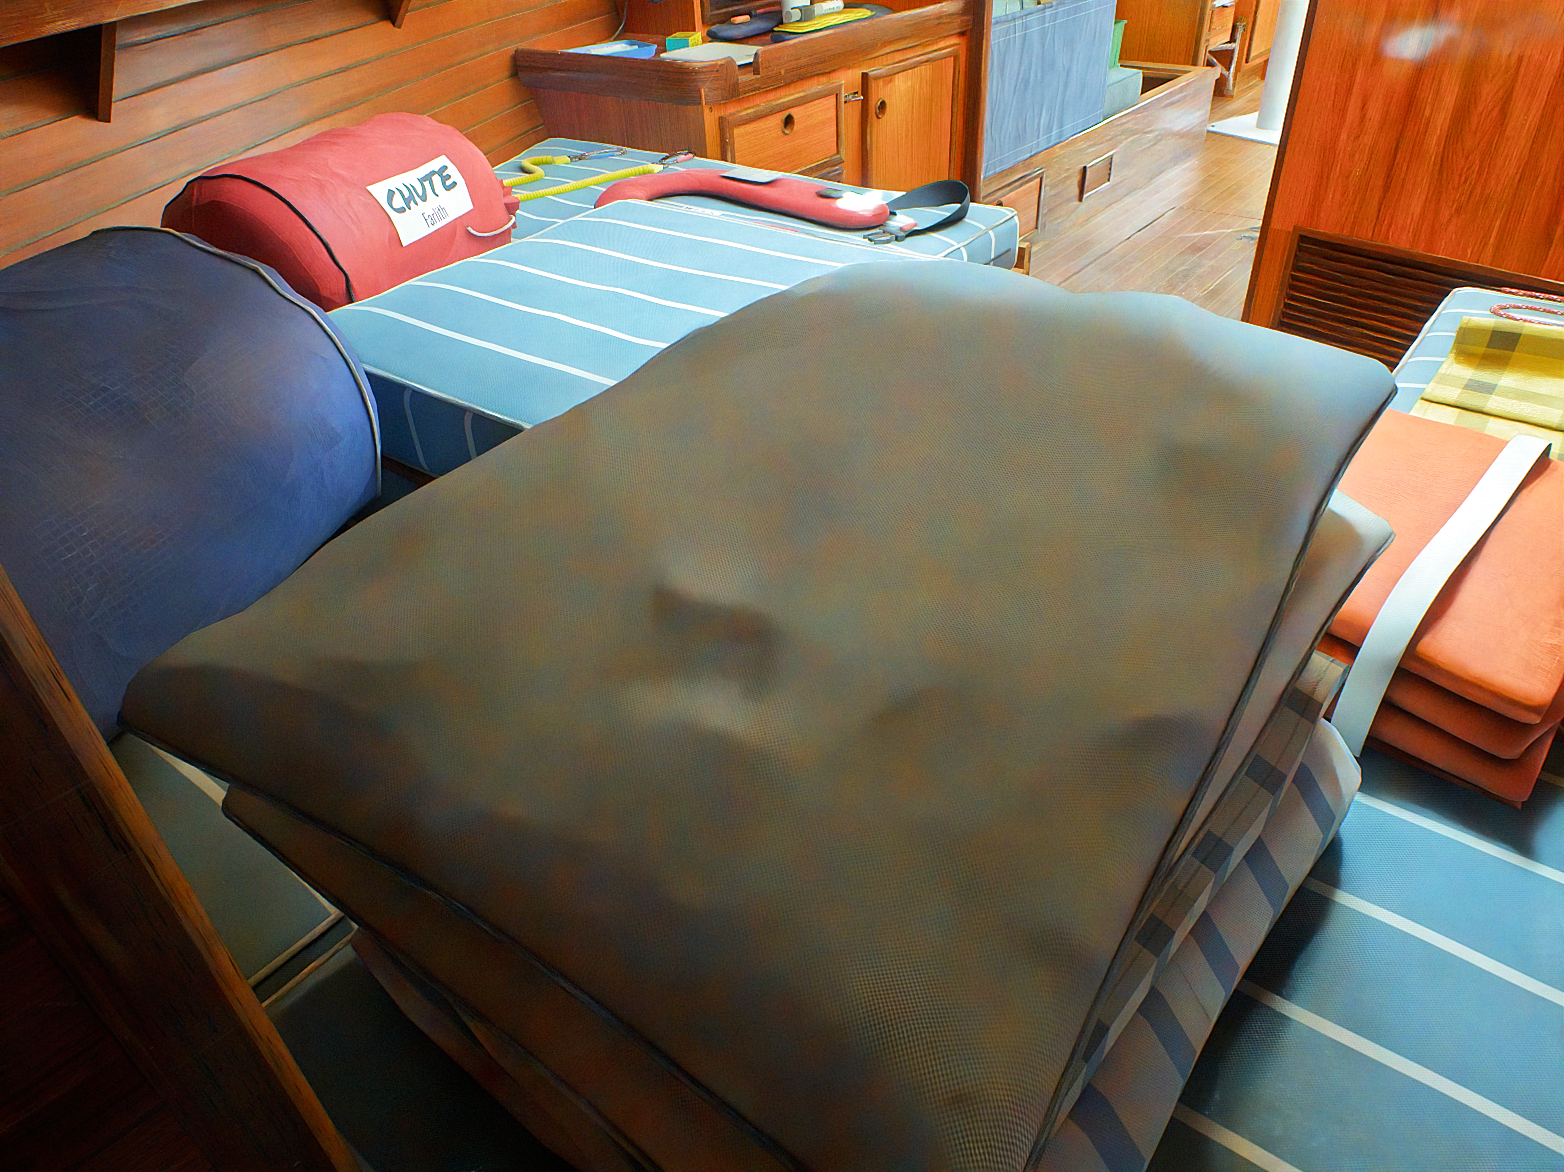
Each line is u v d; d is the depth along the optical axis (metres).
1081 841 0.270
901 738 0.289
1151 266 3.350
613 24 2.518
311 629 0.355
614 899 0.267
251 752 0.336
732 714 0.301
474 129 2.034
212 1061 0.210
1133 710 0.302
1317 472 0.433
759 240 1.180
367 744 0.321
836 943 0.251
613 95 2.062
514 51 2.188
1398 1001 0.531
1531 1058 0.504
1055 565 0.348
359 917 0.392
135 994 0.191
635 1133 0.316
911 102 2.465
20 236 1.185
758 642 0.327
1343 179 2.171
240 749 0.338
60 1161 0.200
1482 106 1.935
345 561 0.388
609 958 0.264
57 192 1.234
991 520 0.358
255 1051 0.217
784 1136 0.237
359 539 0.393
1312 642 0.494
